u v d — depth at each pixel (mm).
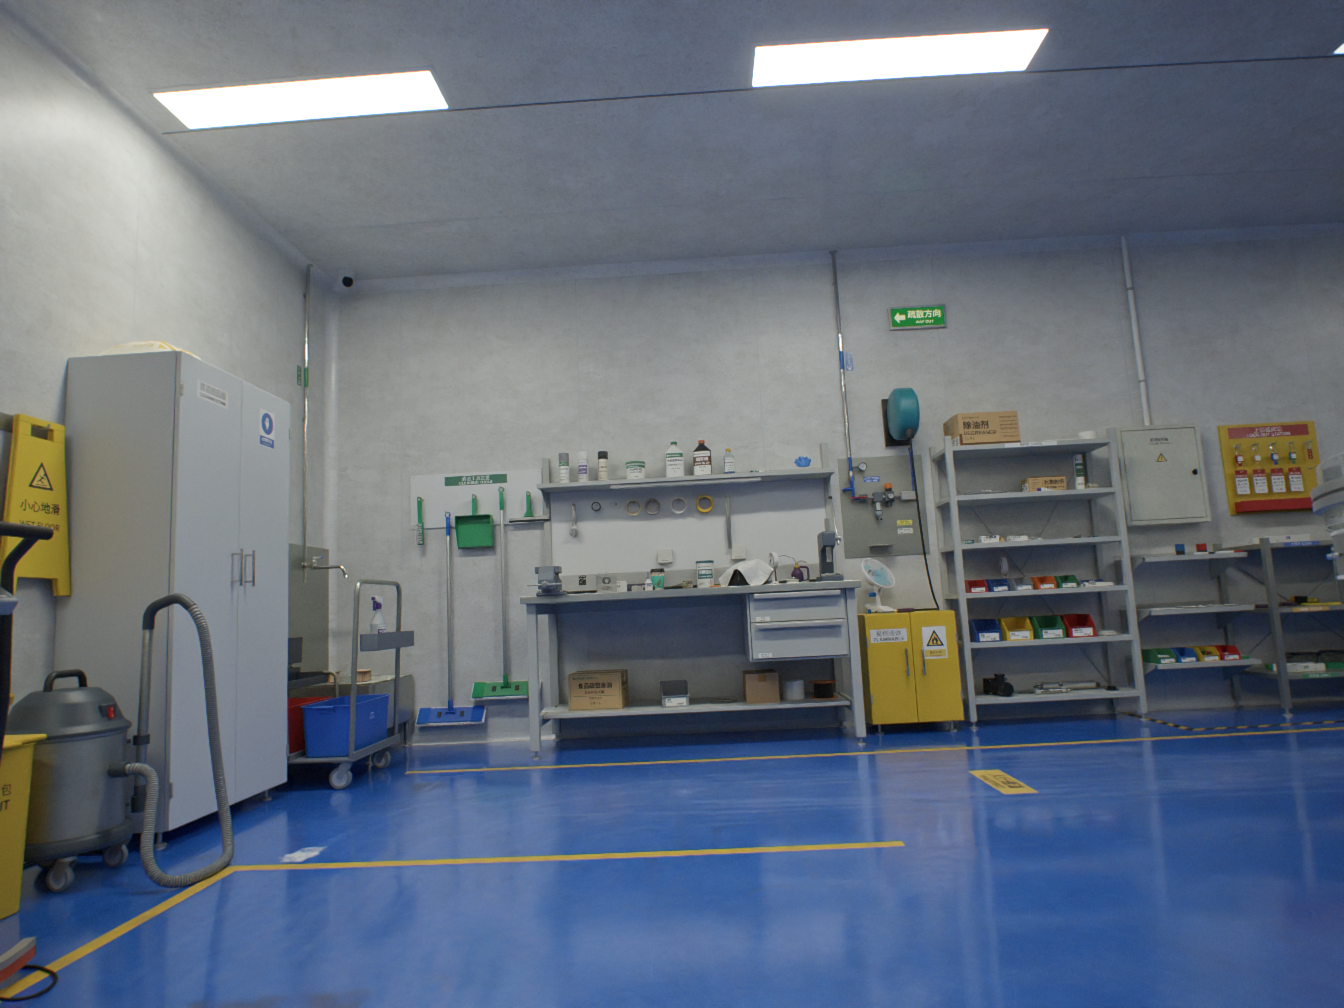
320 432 4983
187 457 2955
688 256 5045
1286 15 3087
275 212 4237
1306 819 2423
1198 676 4706
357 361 5141
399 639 3960
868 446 4950
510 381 5086
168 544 2861
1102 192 4458
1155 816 2556
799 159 3990
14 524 1764
